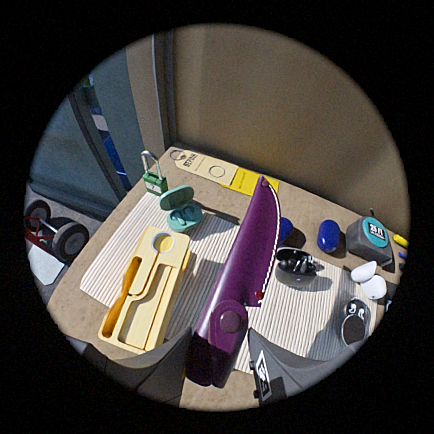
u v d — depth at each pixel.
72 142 0.591
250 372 0.191
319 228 0.313
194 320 0.217
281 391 0.053
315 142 0.293
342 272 0.278
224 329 0.109
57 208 1.187
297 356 0.065
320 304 0.246
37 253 0.983
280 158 0.349
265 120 0.299
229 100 0.294
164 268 0.194
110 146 1.476
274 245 0.151
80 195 1.067
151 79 0.308
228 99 0.293
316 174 0.344
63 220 1.147
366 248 0.273
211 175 0.354
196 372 0.101
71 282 0.218
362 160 0.279
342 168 0.309
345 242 0.315
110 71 0.325
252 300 0.132
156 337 0.154
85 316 0.200
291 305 0.241
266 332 0.219
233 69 0.250
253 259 0.142
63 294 0.207
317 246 0.303
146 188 0.303
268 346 0.080
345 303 0.239
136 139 0.482
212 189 0.339
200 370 0.102
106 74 0.334
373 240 0.272
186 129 0.380
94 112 1.897
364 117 0.224
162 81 0.287
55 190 1.099
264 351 0.079
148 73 0.299
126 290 0.191
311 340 0.218
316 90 0.228
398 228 0.346
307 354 0.208
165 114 0.344
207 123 0.348
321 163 0.320
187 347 0.105
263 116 0.295
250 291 0.134
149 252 0.196
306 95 0.240
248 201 0.335
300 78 0.225
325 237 0.286
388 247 0.273
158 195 0.307
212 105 0.313
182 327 0.210
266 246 0.150
